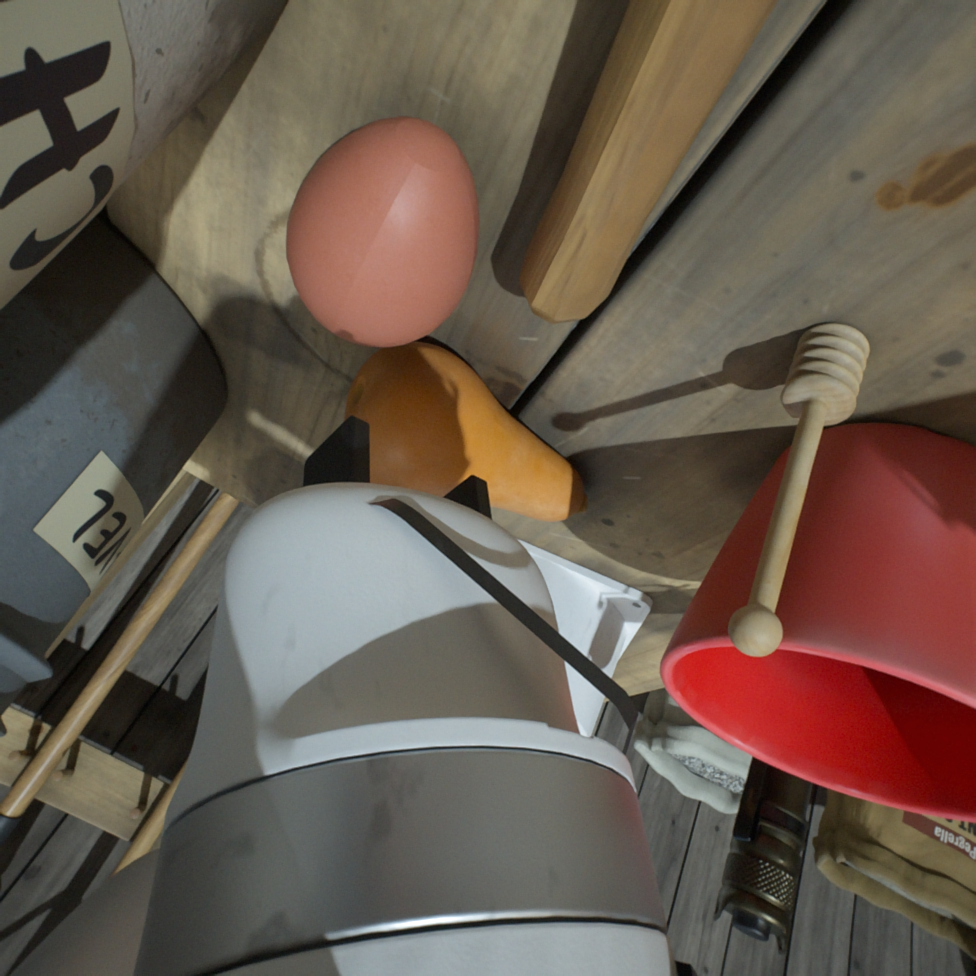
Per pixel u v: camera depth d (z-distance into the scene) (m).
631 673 0.521
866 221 0.201
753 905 0.275
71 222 0.168
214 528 1.214
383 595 0.122
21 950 1.198
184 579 1.203
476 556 0.137
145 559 1.448
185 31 0.165
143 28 0.150
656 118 0.163
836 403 0.220
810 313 0.230
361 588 0.122
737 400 0.271
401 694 0.111
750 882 0.279
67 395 0.329
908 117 0.179
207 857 0.097
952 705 0.255
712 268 0.232
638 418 0.301
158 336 0.364
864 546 0.213
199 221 0.321
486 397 0.298
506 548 0.147
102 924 0.322
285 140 0.265
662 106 0.161
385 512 0.133
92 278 0.339
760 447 0.286
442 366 0.286
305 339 0.359
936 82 0.172
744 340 0.248
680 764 1.483
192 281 0.360
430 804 0.094
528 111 0.216
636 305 0.255
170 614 1.427
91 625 1.377
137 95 0.159
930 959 1.707
